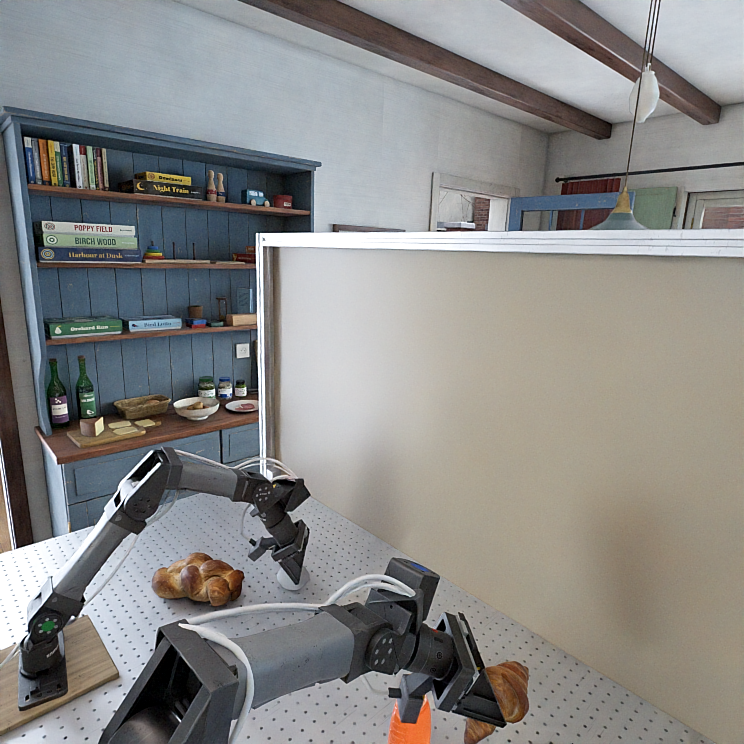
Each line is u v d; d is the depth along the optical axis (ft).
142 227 7.731
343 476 5.131
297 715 2.974
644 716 3.045
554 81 10.263
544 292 3.279
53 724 2.867
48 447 6.594
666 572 2.958
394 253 4.201
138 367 8.099
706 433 2.711
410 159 11.179
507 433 3.630
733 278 2.533
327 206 9.961
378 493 4.765
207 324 8.082
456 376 3.898
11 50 6.350
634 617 3.133
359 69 9.837
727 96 10.813
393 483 4.593
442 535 4.233
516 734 2.902
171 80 7.643
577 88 10.633
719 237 2.444
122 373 7.953
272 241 5.269
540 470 3.475
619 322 2.962
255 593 4.016
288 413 5.729
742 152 11.318
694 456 2.769
